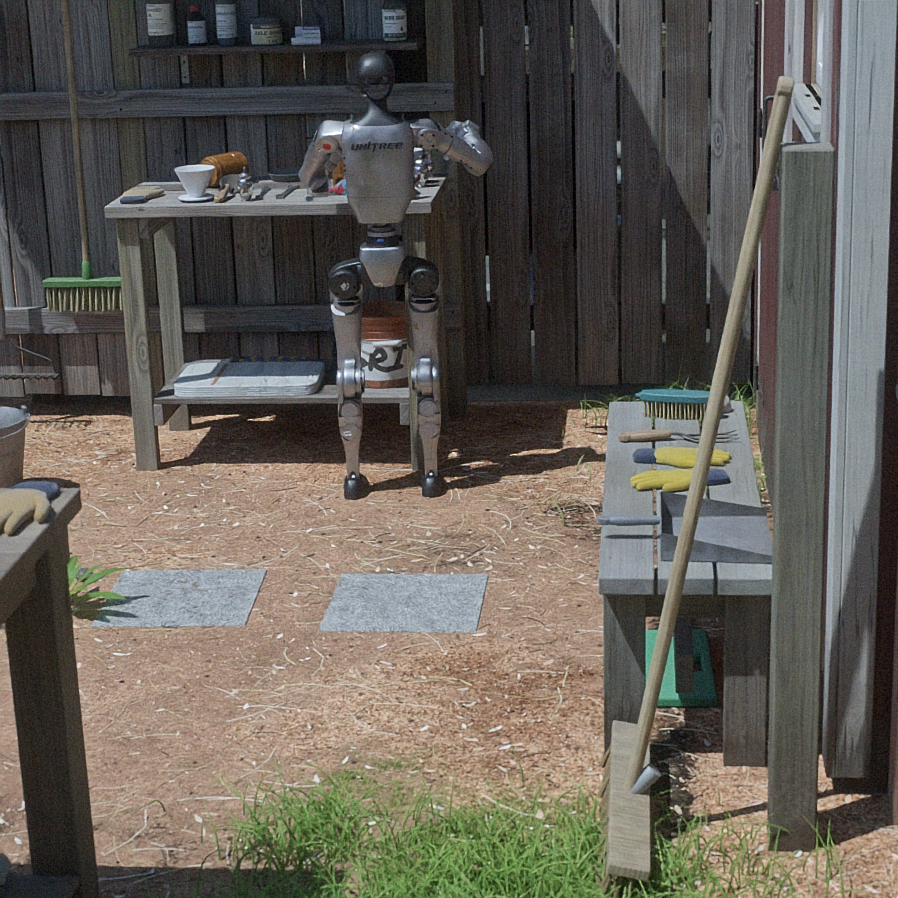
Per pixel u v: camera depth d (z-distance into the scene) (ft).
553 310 21.846
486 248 22.399
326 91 20.674
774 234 17.649
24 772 10.629
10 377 21.487
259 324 21.524
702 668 14.668
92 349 21.941
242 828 12.263
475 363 22.122
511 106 21.208
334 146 18.099
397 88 20.589
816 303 11.018
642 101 21.051
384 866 11.523
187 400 19.906
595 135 21.212
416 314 18.656
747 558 12.821
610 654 13.055
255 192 19.801
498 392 22.629
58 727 10.524
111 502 19.179
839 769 12.670
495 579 16.782
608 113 21.126
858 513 12.136
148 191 19.607
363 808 12.140
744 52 20.787
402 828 12.063
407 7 20.999
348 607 16.242
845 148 11.470
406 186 18.098
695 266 21.536
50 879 10.737
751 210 11.020
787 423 11.246
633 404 16.626
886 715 12.592
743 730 13.125
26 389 22.165
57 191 21.429
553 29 20.915
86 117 21.017
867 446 12.000
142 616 16.197
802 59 15.069
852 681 12.477
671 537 12.864
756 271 20.700
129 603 16.494
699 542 12.842
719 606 13.007
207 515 18.688
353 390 18.740
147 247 21.516
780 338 11.108
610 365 21.972
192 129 21.071
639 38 20.853
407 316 19.391
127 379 22.007
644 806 12.020
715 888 11.183
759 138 20.275
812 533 11.431
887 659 12.475
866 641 12.385
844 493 12.112
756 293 20.770
